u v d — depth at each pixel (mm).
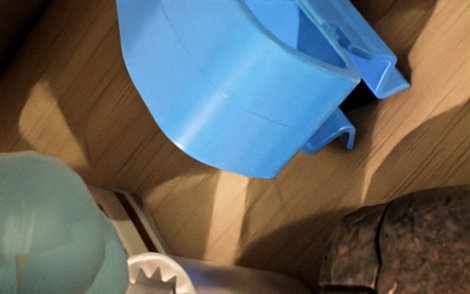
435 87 236
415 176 235
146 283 230
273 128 196
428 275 198
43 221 74
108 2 325
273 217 261
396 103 242
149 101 197
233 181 273
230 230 270
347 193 247
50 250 74
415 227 203
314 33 213
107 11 324
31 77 345
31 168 76
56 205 75
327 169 253
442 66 236
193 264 223
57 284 75
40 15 354
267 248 260
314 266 249
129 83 309
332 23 221
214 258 272
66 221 75
